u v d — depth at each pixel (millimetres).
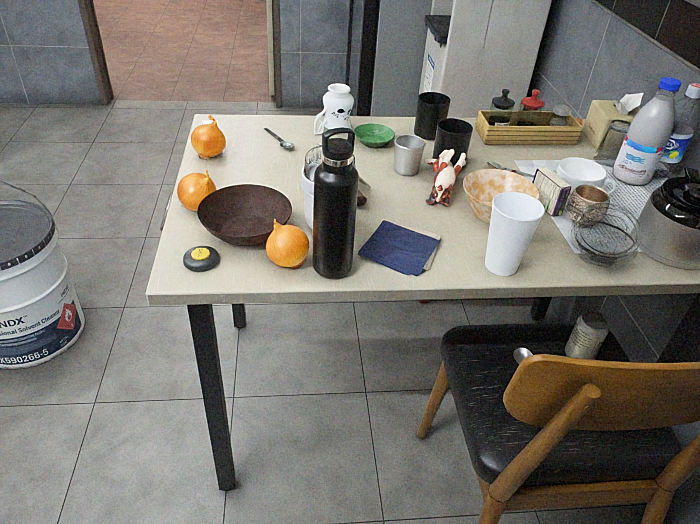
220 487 1445
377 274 1028
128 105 3182
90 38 2935
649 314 1516
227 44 4032
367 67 2459
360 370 1800
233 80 3539
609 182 1235
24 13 2835
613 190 1240
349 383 1757
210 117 1292
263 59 3845
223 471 1398
